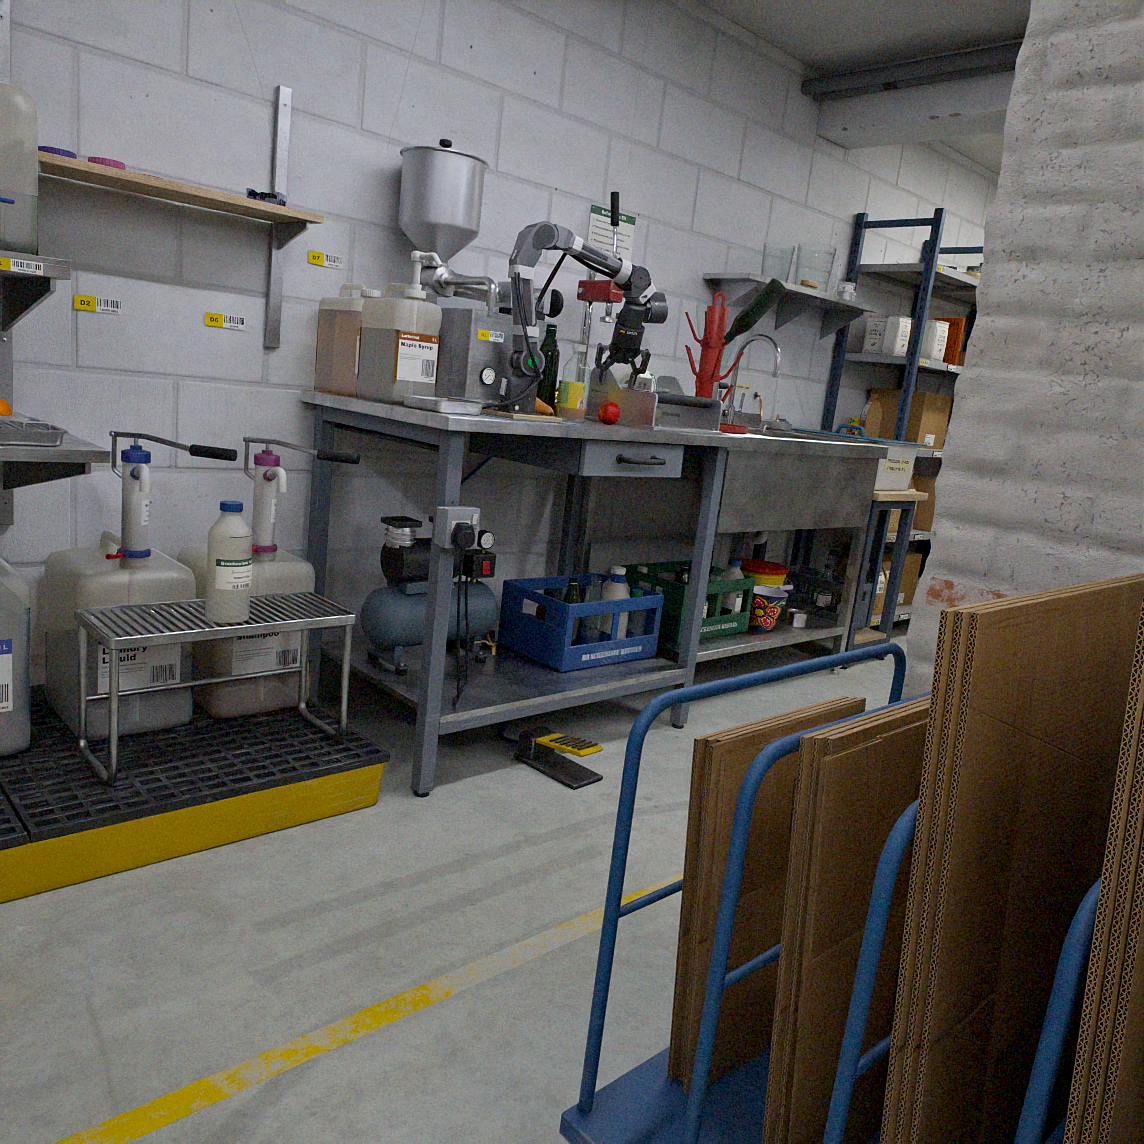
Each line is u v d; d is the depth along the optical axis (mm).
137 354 2149
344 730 2092
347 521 2625
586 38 2812
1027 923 971
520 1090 1315
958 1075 892
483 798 2201
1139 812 662
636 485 3414
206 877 1747
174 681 2051
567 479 3173
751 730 1161
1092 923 692
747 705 3098
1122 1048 690
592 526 3212
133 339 2136
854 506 3344
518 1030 1435
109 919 1589
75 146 1976
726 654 3031
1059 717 951
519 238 2116
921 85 3345
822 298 3588
